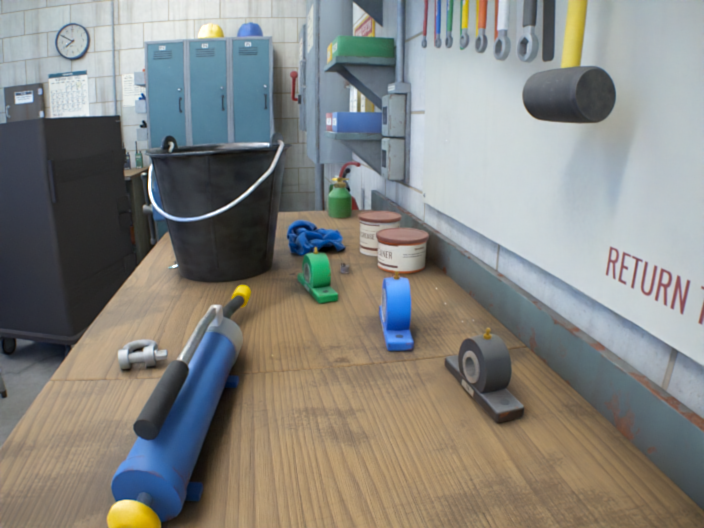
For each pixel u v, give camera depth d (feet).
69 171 6.790
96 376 1.870
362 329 2.409
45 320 6.987
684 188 1.239
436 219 3.596
